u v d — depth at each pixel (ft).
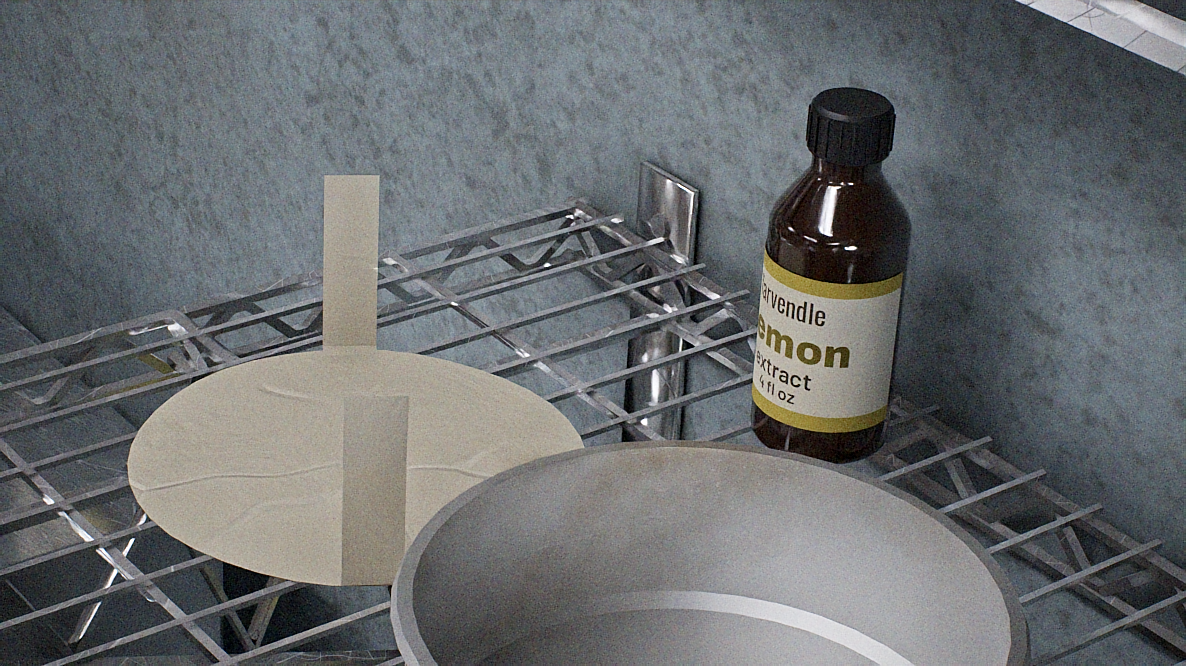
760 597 2.530
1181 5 2.544
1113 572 2.801
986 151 2.805
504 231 3.307
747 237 3.165
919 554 2.406
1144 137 2.621
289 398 2.851
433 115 3.661
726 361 3.186
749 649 2.477
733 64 3.110
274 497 2.671
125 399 2.846
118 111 4.447
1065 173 2.720
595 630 2.490
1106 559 2.804
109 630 3.780
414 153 3.724
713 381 3.287
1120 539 2.725
